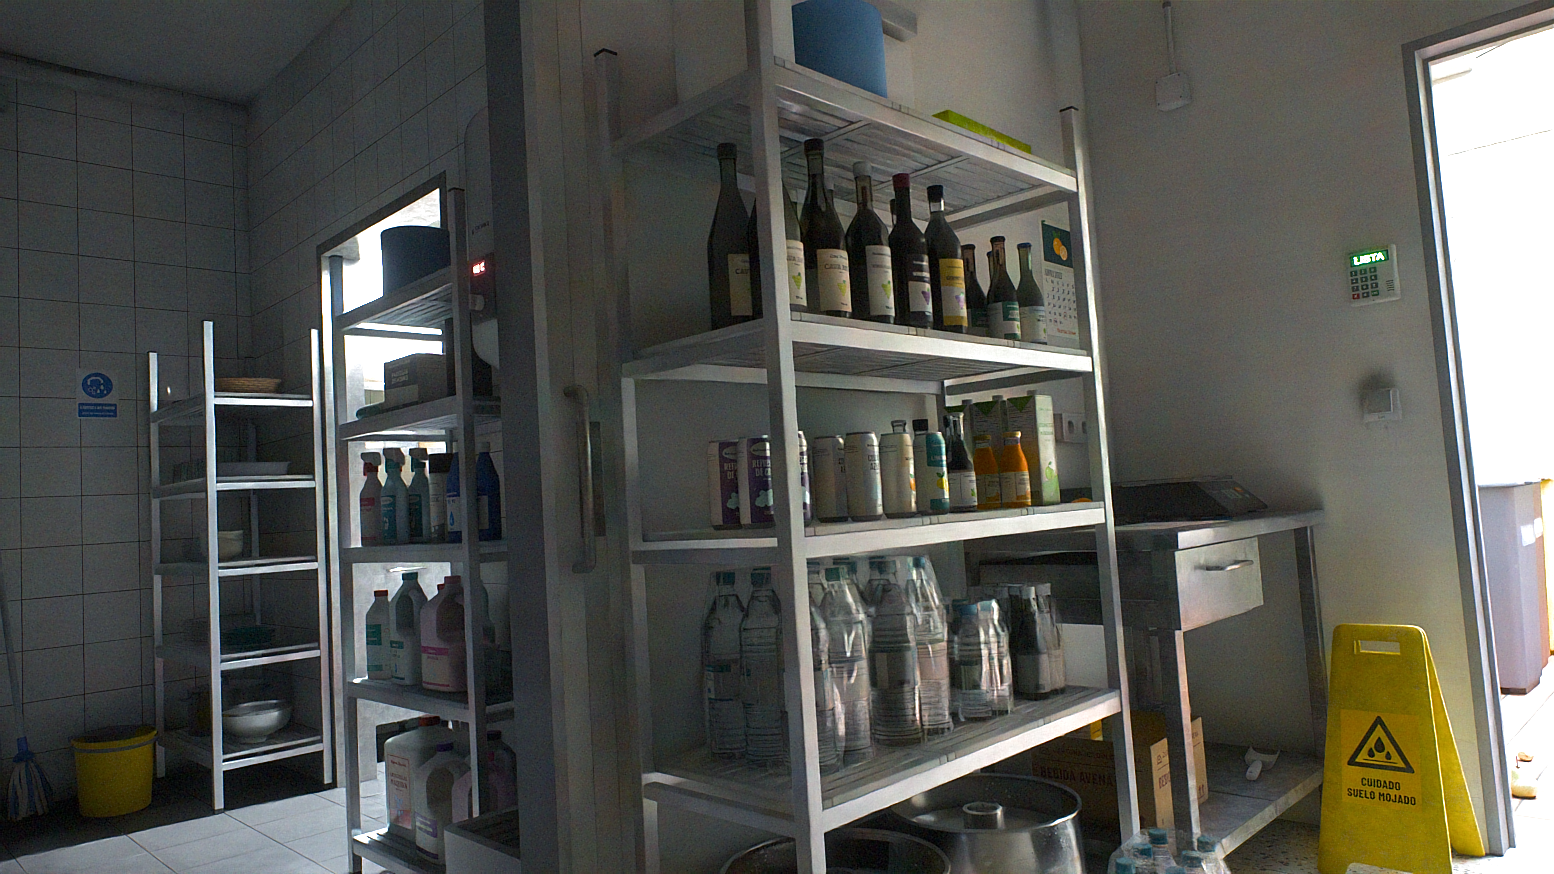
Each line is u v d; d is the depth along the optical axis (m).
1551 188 6.193
